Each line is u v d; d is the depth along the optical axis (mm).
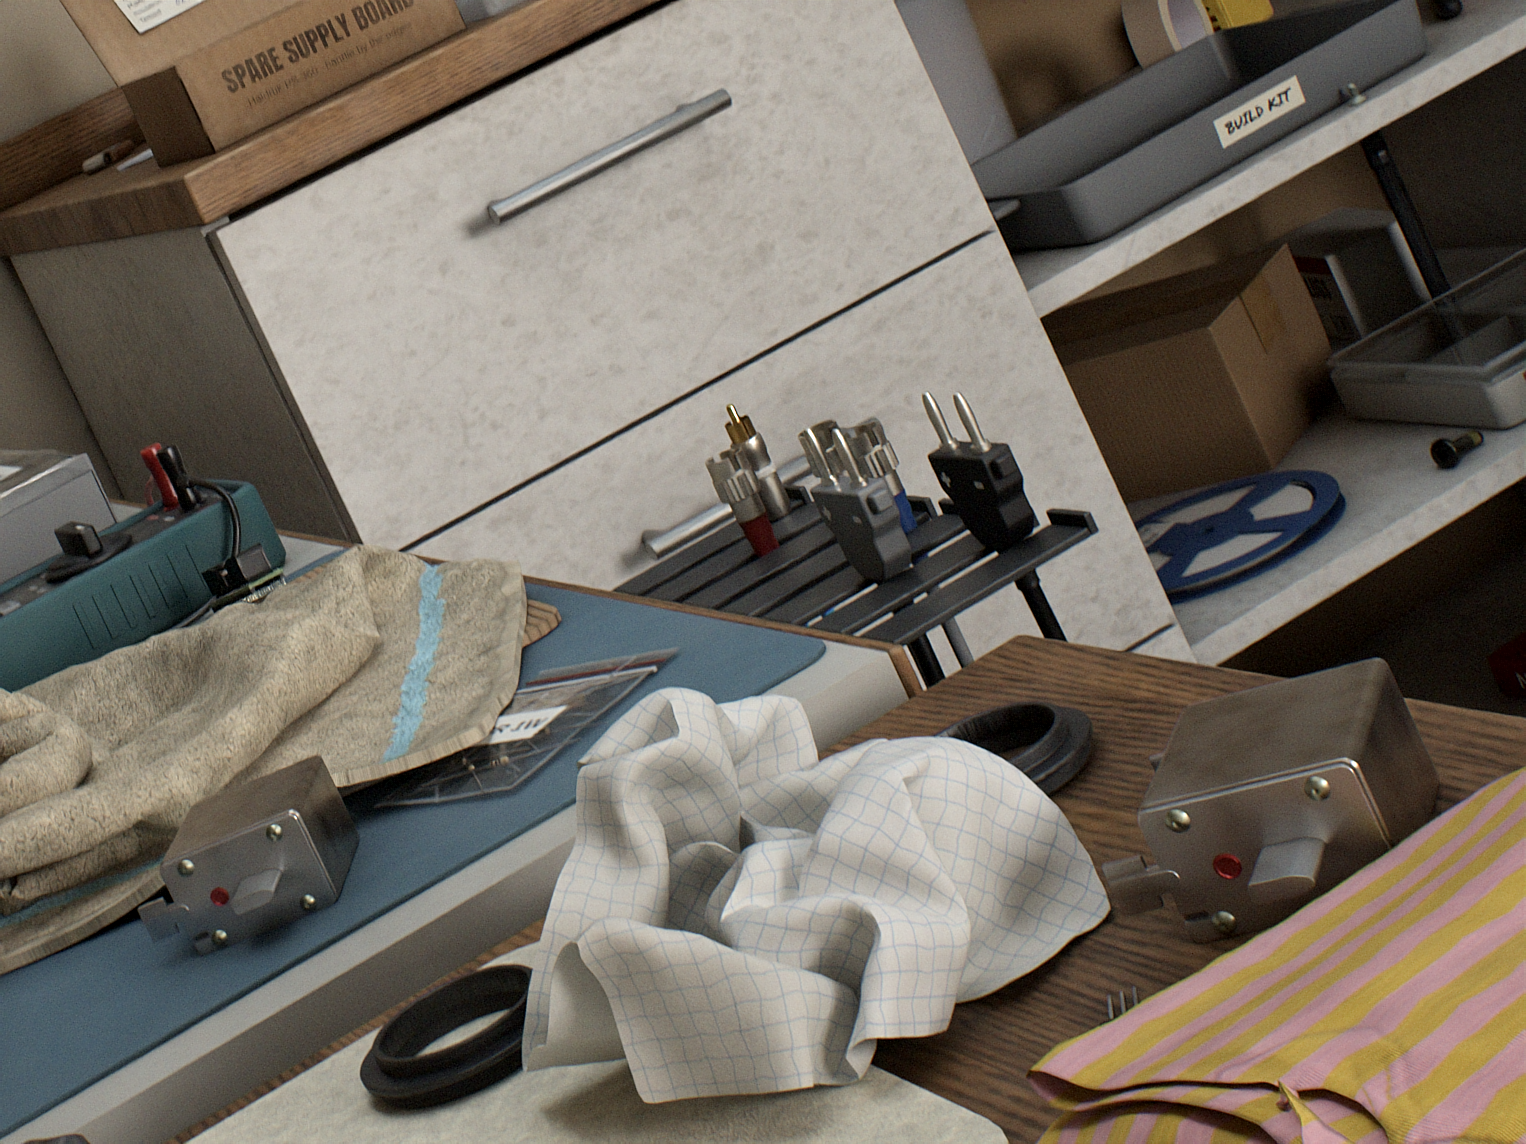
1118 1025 538
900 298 1765
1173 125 2098
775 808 701
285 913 862
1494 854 524
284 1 1837
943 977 601
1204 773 601
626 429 1719
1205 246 2427
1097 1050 531
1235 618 1851
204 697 1065
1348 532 1907
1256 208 2443
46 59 2199
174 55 1813
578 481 1700
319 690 1038
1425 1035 469
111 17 1823
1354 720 594
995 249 1785
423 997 724
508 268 1698
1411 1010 479
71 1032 855
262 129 1709
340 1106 712
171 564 1334
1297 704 614
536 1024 657
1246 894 593
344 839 890
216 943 865
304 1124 712
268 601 1140
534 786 881
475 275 1692
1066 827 638
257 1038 800
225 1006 823
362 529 1663
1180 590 1939
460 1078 680
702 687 899
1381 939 513
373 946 817
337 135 1667
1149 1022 535
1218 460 2111
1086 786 702
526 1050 658
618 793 659
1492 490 1907
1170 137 1878
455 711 975
